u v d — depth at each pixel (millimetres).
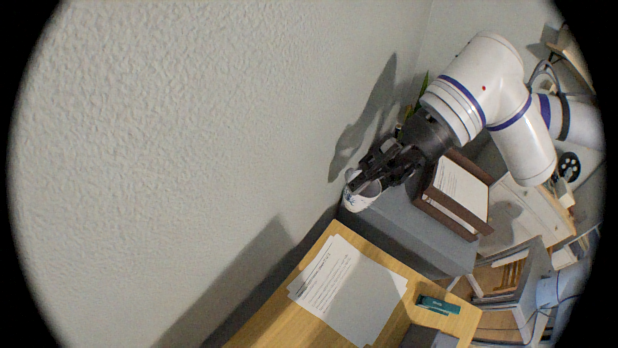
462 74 140
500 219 656
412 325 302
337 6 123
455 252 456
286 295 402
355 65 222
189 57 67
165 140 80
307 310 376
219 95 96
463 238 475
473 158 991
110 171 55
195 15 54
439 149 190
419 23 444
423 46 776
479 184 499
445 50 693
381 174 234
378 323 340
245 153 145
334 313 368
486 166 752
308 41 128
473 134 159
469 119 148
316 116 213
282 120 164
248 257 263
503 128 133
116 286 68
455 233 496
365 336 322
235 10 68
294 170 241
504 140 141
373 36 216
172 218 107
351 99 277
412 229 527
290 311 377
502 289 642
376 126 605
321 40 139
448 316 309
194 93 81
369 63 259
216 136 111
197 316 208
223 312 304
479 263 699
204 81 82
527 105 92
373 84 334
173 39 54
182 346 207
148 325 109
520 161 126
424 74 906
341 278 423
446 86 159
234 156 136
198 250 149
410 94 1083
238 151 137
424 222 536
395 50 348
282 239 364
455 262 436
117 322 66
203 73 79
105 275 59
